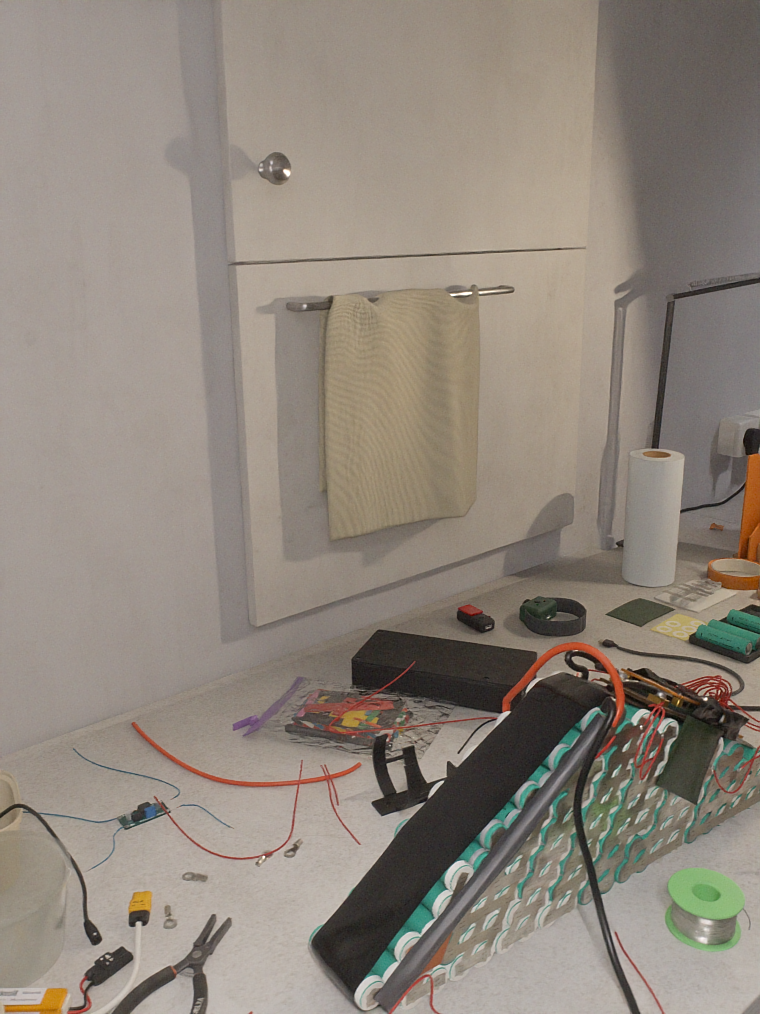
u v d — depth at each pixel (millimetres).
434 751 1004
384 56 1110
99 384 993
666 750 790
